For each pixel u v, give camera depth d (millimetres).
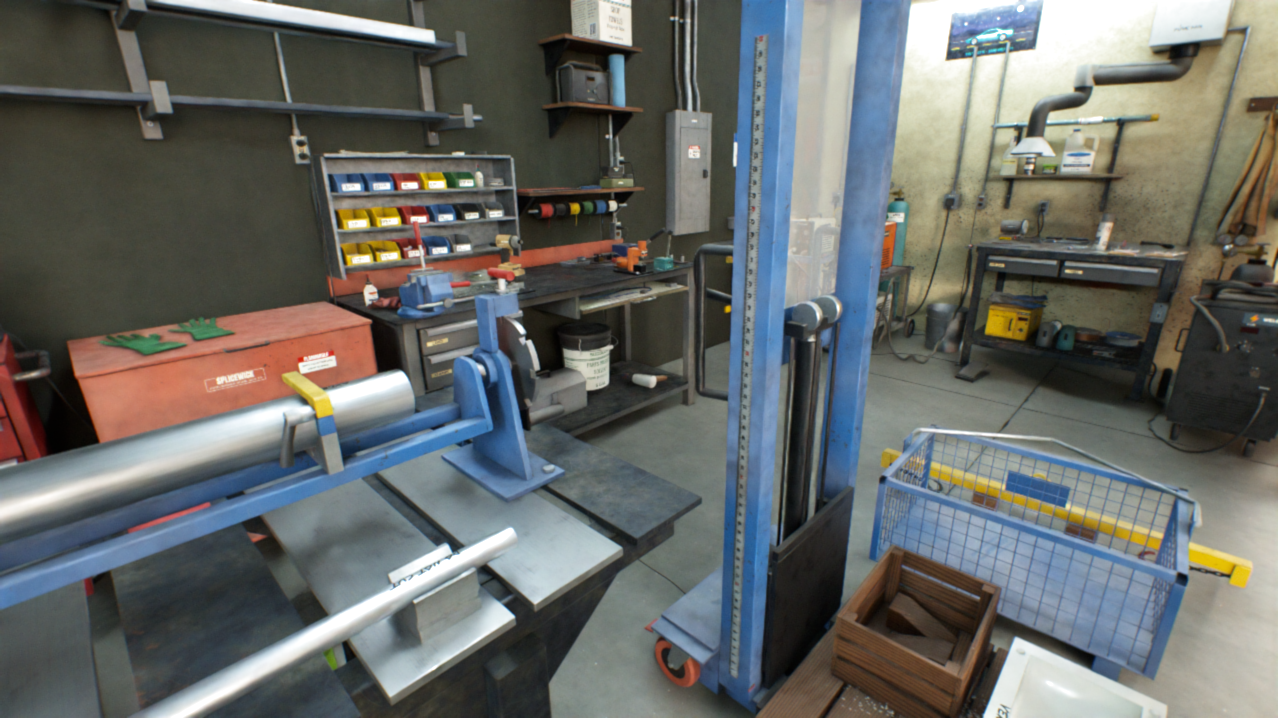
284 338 1974
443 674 682
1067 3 3980
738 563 1410
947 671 1317
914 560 1718
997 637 1812
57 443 2037
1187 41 3450
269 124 2289
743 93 1099
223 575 764
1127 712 1319
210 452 675
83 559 599
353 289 2639
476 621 679
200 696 519
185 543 832
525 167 3169
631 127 3665
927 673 1350
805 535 1495
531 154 3179
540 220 3313
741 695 1520
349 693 602
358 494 953
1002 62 4313
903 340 4925
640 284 3438
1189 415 2925
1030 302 4124
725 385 3959
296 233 2437
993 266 3982
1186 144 3737
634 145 3715
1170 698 1596
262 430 712
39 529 589
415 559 701
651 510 895
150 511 699
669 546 2273
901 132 4918
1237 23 3465
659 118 3825
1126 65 3657
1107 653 1654
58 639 662
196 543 831
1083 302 4314
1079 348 3907
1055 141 4204
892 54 1345
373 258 2541
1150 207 3930
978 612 1595
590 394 3362
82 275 1994
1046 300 4475
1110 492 2601
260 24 2023
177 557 801
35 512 577
